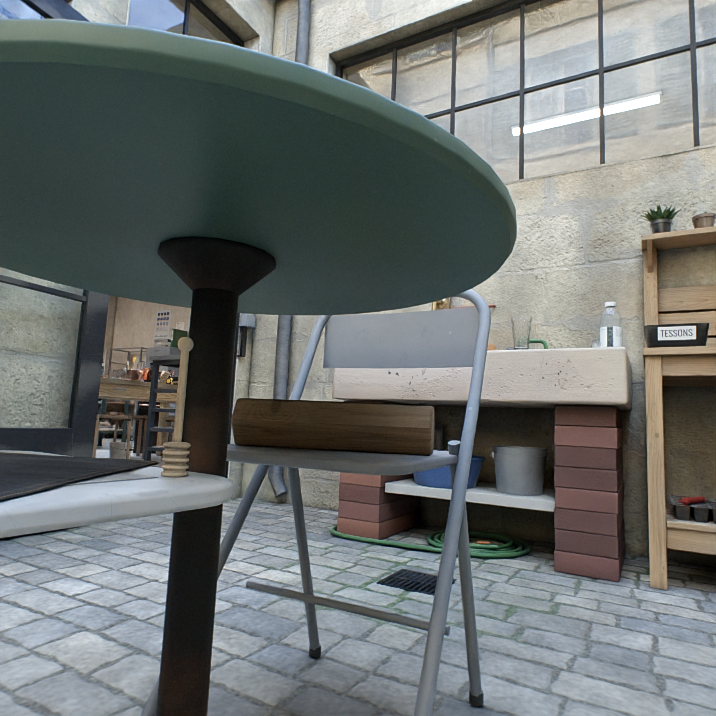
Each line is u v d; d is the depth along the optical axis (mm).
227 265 582
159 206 483
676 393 2150
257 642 1159
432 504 2600
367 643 1180
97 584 1503
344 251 588
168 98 316
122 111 332
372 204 458
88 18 2390
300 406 836
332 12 3349
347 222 502
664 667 1122
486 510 2466
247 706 900
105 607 1333
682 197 2231
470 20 2951
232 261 581
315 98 317
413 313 1096
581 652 1189
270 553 1925
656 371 1770
